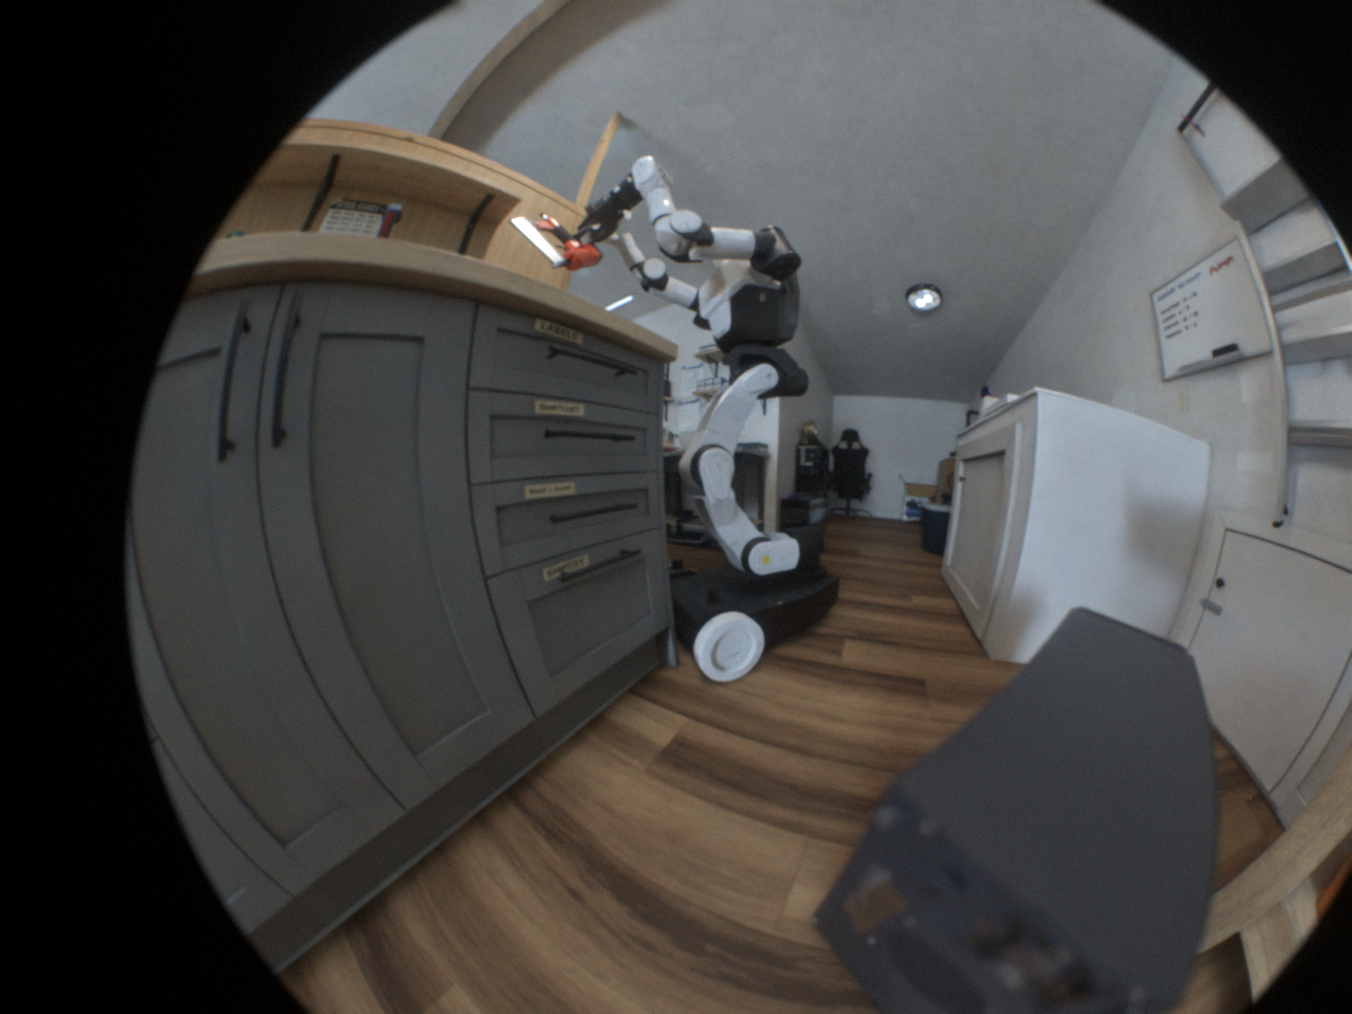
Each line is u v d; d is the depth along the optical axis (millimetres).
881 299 1866
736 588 1043
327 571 107
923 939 85
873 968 123
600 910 214
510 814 312
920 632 1078
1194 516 437
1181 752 67
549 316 314
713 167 740
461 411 246
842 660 915
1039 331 1427
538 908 179
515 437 343
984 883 67
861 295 1862
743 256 551
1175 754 69
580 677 513
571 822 344
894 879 116
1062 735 125
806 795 466
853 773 512
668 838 361
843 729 634
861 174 747
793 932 225
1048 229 656
